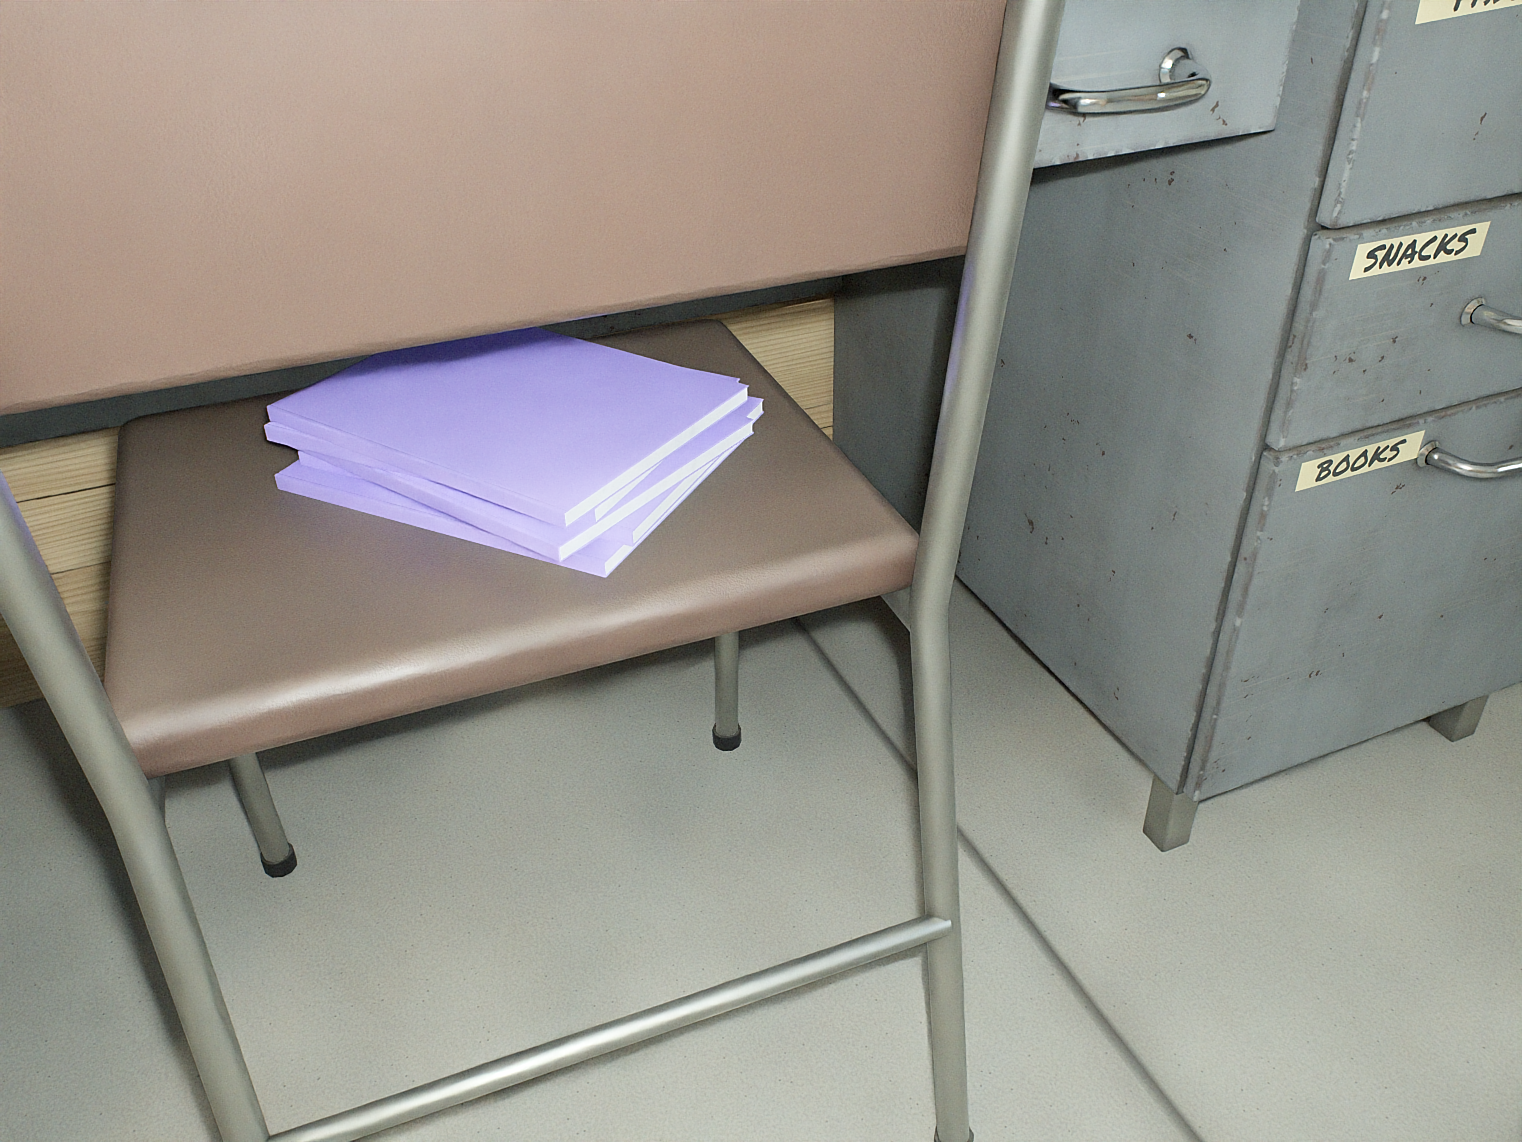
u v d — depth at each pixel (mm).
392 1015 980
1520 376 899
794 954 1021
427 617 648
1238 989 987
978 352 587
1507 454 943
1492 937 1023
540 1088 926
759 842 1122
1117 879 1080
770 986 752
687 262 523
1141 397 952
